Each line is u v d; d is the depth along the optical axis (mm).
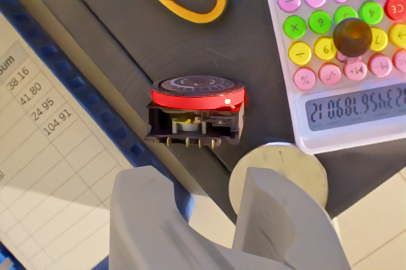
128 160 552
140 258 159
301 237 177
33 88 544
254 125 420
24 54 535
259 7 394
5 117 559
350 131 379
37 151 563
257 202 216
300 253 169
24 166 571
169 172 566
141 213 182
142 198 194
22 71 541
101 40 423
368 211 1310
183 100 351
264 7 394
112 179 556
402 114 373
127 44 420
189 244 168
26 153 566
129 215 180
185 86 366
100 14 417
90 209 571
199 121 365
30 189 578
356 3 370
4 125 562
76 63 558
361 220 1320
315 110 391
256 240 220
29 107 551
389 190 1286
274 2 379
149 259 159
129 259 164
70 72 530
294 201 201
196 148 434
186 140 370
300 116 391
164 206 188
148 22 412
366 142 377
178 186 559
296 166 410
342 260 168
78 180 564
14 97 551
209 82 378
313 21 370
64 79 505
